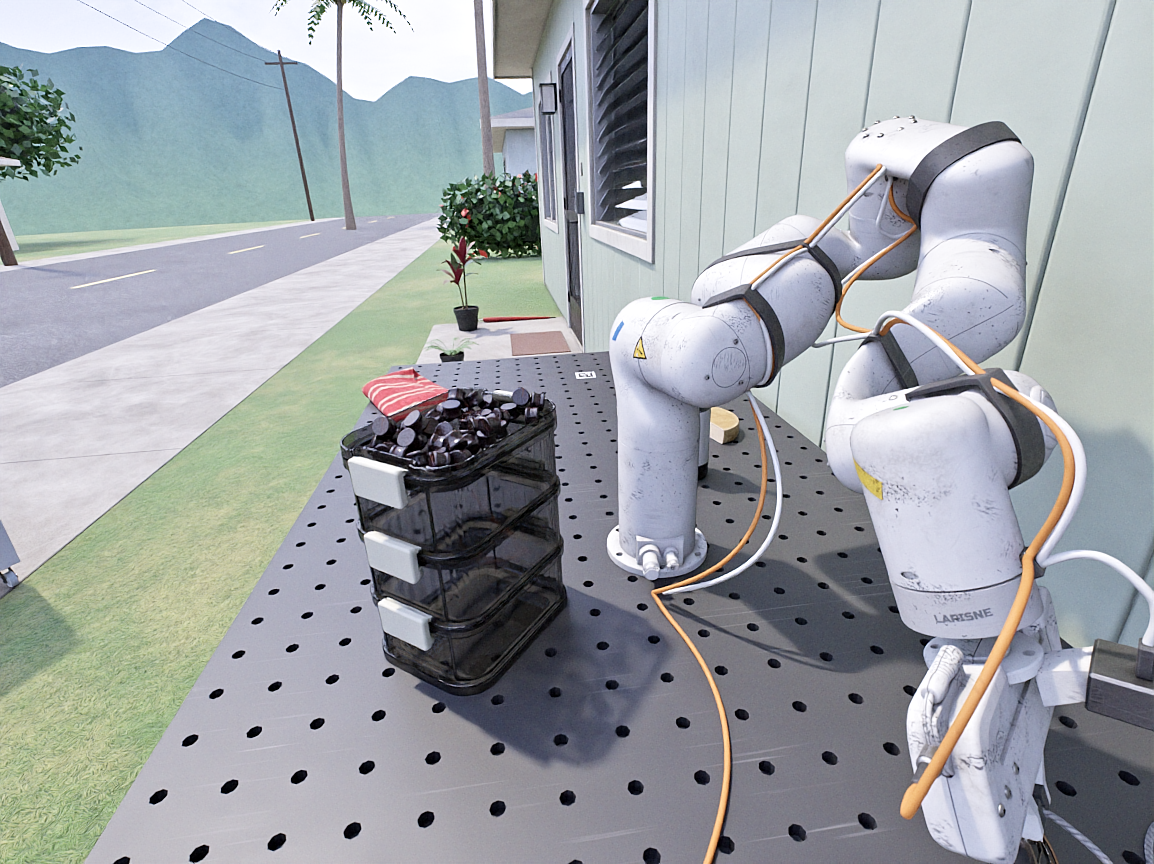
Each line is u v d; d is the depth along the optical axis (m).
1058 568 0.633
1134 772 0.442
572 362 1.560
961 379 0.361
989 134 0.495
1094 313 0.571
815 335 0.579
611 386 1.357
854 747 0.470
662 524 0.672
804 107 1.061
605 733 0.491
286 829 0.425
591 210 3.468
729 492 0.868
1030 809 0.342
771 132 1.192
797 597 0.643
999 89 0.655
